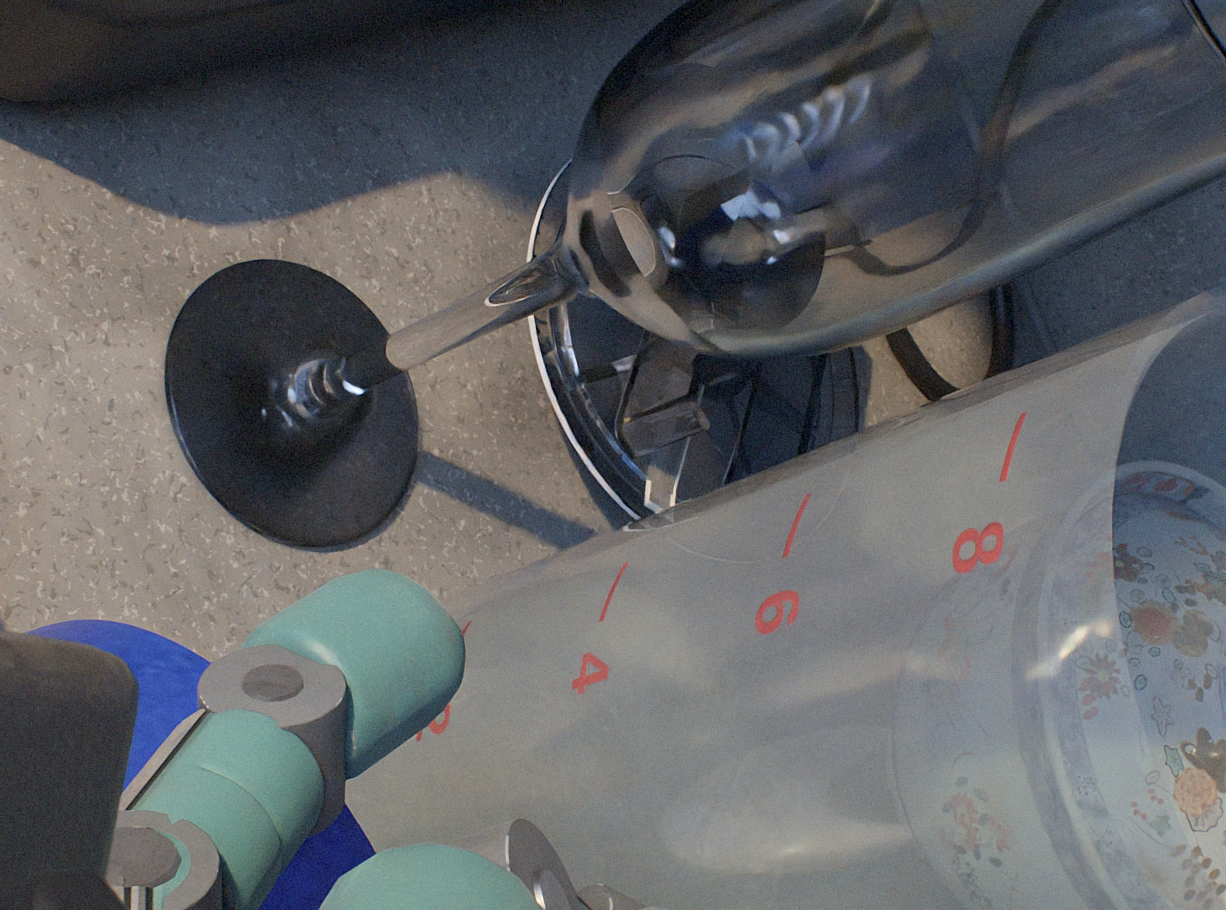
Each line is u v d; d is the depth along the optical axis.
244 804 0.236
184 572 0.420
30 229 0.417
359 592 0.267
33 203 0.419
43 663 0.125
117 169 0.434
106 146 0.434
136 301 0.429
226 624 0.423
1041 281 0.625
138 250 0.432
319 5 0.426
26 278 0.414
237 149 0.455
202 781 0.236
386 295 0.471
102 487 0.413
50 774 0.126
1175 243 0.597
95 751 0.130
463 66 0.505
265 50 0.446
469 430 0.477
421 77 0.495
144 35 0.395
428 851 0.185
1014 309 0.624
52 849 0.127
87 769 0.130
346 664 0.258
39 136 0.424
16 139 0.420
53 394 0.411
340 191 0.470
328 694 0.252
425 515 0.462
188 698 0.295
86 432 0.414
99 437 0.415
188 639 0.416
